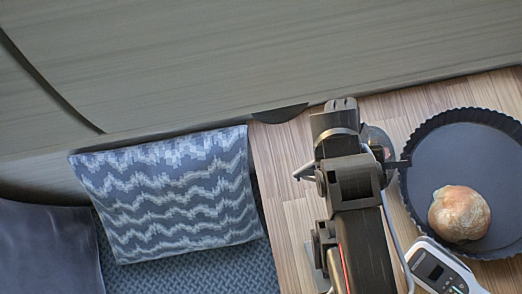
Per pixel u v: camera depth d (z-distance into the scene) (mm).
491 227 994
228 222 1164
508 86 1088
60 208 1238
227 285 1254
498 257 947
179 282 1263
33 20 209
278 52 267
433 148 1049
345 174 661
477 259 947
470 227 941
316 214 1017
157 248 1195
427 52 307
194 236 1181
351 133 722
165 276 1268
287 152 1060
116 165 1051
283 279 979
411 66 328
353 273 632
